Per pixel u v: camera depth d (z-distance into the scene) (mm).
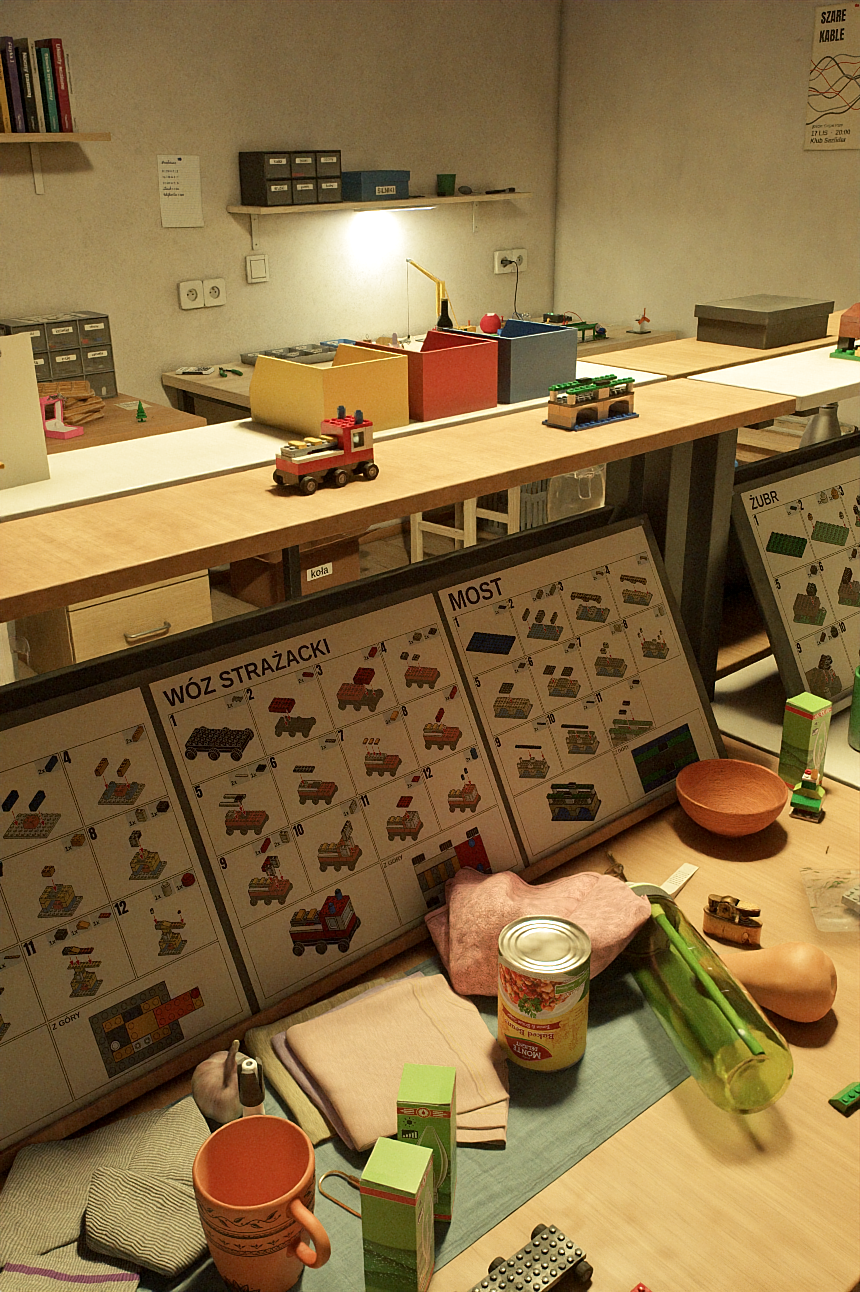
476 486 1028
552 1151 905
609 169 4527
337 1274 810
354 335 4304
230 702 1069
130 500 975
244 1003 1027
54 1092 924
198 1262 819
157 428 3203
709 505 1483
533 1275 790
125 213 3611
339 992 1077
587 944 976
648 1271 809
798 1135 917
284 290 4057
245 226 3889
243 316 3982
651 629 1400
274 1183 832
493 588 1271
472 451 1110
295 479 983
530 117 4550
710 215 4250
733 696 1629
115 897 978
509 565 1290
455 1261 819
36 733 965
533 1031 965
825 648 1586
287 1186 828
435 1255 822
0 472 1004
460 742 1210
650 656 1391
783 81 3908
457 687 1220
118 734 1004
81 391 3194
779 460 1681
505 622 1272
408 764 1168
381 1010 1011
